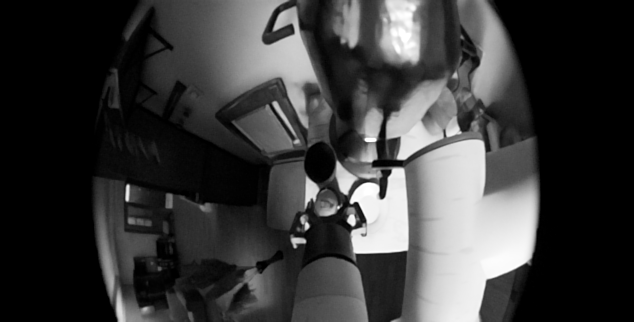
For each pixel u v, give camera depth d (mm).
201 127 617
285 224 830
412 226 73
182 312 1194
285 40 279
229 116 488
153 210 1832
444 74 55
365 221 194
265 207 1425
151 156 325
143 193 1849
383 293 967
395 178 343
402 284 923
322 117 432
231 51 270
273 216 849
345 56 84
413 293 59
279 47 298
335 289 96
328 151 344
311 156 349
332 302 86
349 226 197
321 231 162
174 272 2025
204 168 778
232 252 1503
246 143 686
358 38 66
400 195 332
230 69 330
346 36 71
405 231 314
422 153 62
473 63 107
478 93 180
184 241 2082
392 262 993
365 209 352
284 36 105
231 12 164
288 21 229
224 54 269
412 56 56
